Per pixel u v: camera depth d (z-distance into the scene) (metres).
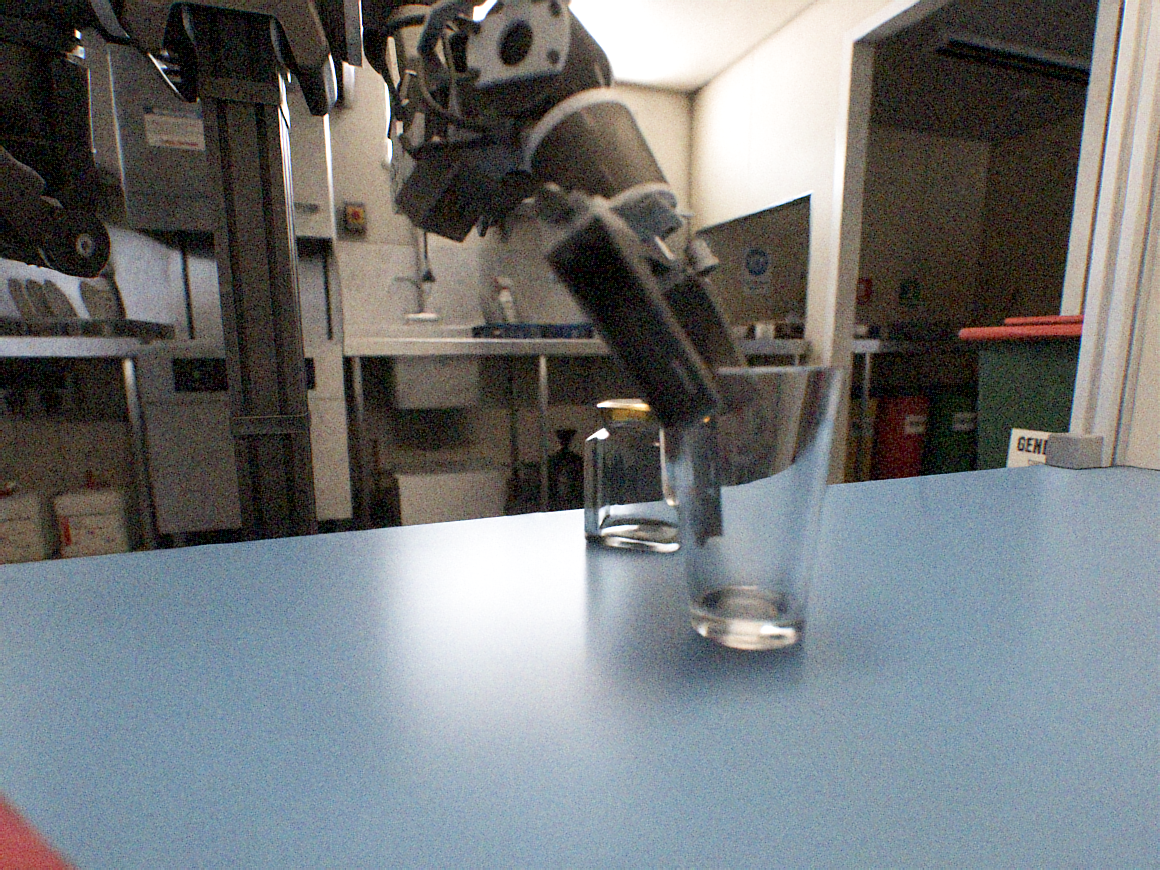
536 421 3.638
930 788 0.190
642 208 0.269
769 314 4.064
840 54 2.568
